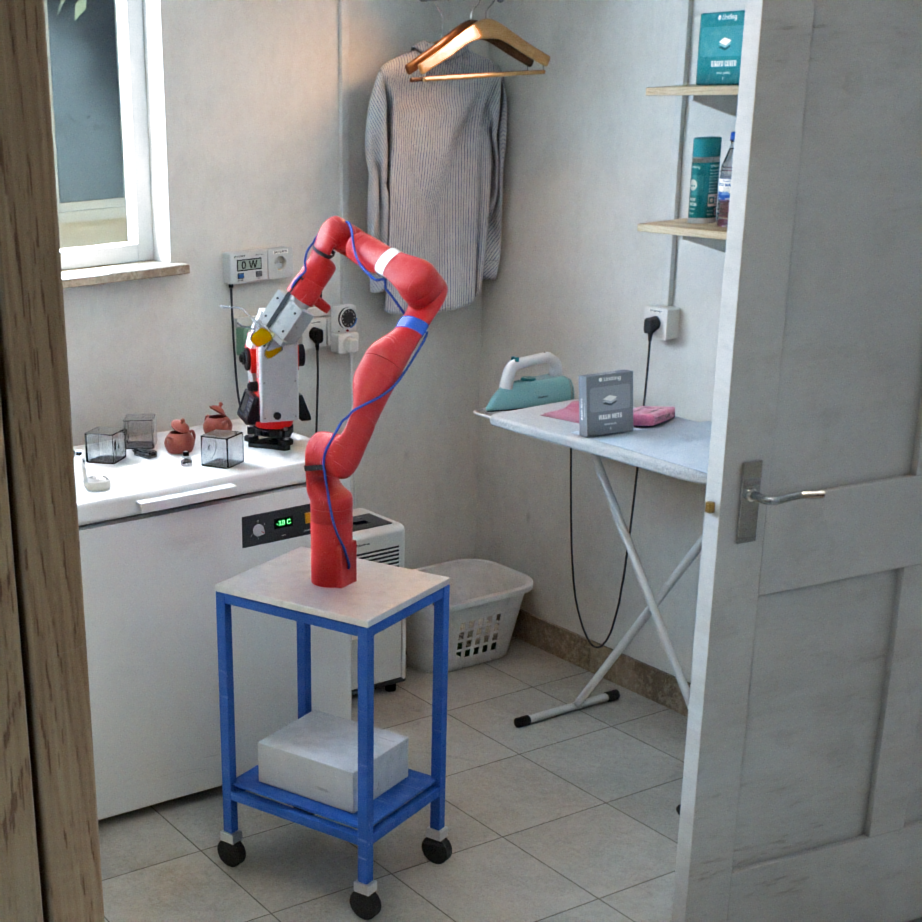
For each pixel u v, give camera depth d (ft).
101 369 13.510
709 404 12.802
